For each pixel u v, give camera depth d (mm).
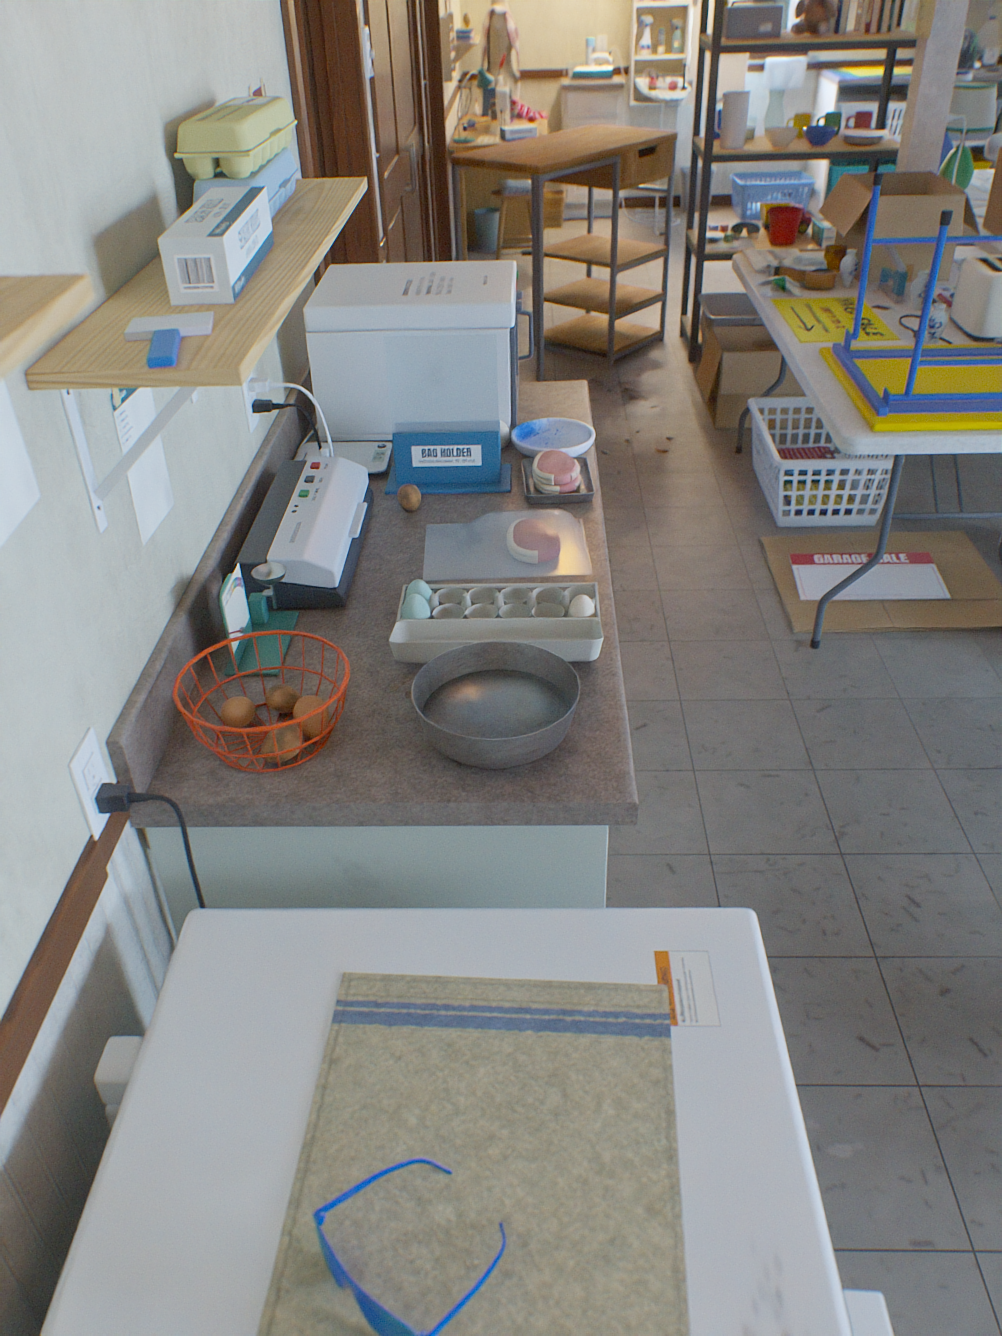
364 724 1450
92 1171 1226
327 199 1739
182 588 1555
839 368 2983
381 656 1585
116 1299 903
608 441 4536
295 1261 922
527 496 1973
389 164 3915
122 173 1344
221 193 1420
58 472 1156
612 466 4325
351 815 1330
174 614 1506
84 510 1222
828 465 3664
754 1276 903
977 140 7469
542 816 1323
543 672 1446
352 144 3226
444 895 1414
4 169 1045
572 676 1394
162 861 1391
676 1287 896
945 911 2347
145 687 1362
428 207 5041
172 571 1513
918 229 3601
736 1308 883
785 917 2346
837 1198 1829
